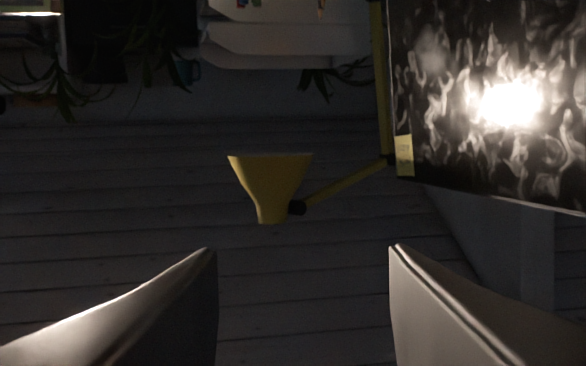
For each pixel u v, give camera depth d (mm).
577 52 482
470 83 650
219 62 1332
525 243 1546
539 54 529
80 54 2387
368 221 1984
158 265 1739
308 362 1482
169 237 1848
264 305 1635
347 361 1493
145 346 59
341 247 1862
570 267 1855
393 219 2003
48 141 2273
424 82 760
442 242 1917
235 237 1869
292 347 1518
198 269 84
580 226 2047
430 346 70
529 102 550
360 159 2315
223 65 1335
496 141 610
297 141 2398
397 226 1972
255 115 2538
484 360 52
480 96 632
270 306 1632
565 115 503
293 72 2553
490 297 65
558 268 1847
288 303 1647
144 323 61
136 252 1779
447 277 74
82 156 2201
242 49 1095
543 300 1569
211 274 92
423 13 744
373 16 1086
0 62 2304
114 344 54
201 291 83
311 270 1773
